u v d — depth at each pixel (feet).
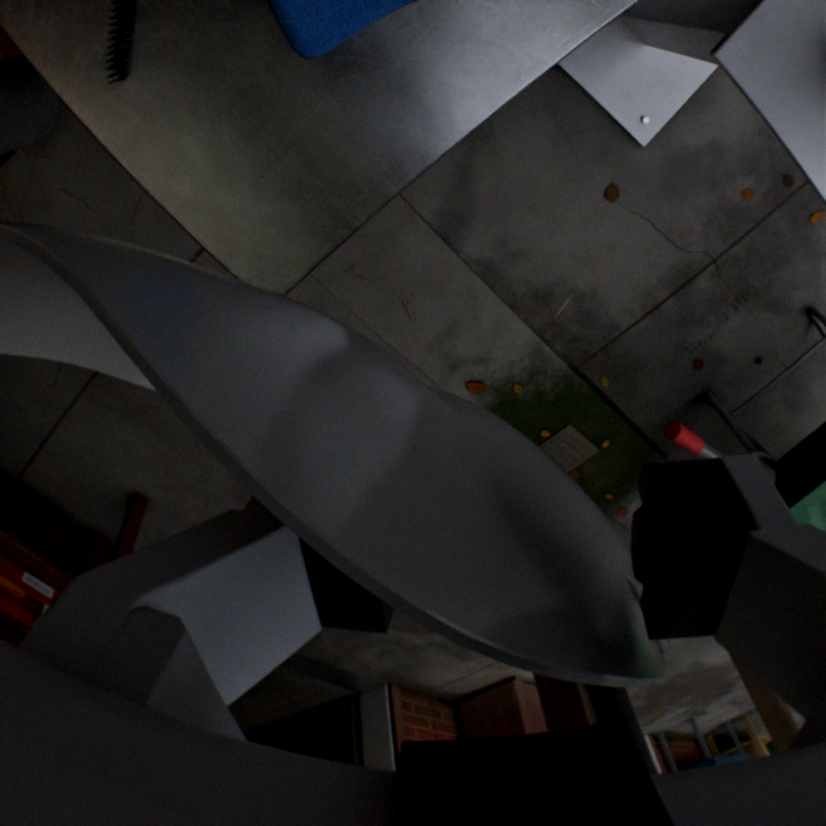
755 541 0.166
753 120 4.638
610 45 4.093
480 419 0.337
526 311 4.920
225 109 1.182
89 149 3.536
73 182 3.592
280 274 1.372
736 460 0.214
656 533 0.192
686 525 0.176
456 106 1.302
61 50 1.015
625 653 0.171
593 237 4.764
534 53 1.289
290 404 0.172
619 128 4.420
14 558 3.186
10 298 0.255
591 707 3.337
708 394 5.685
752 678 7.160
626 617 0.216
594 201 4.631
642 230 4.838
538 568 0.192
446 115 1.306
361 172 1.316
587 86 4.188
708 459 0.216
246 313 0.212
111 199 3.731
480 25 1.237
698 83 4.357
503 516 0.217
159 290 0.170
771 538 0.164
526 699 7.644
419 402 0.266
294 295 4.404
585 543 0.265
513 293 4.820
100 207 3.730
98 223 3.772
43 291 0.268
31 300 0.269
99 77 1.069
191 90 1.144
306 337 0.239
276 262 1.357
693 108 4.480
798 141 1.969
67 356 0.328
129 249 0.192
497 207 4.476
